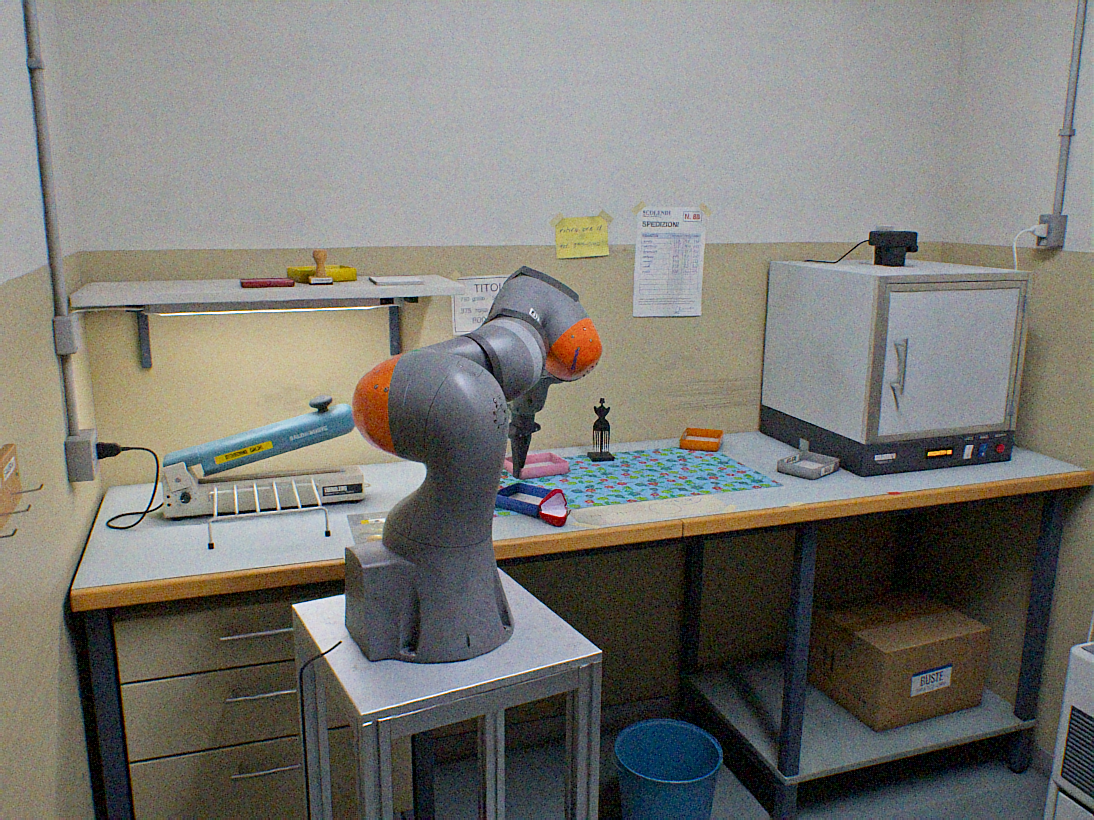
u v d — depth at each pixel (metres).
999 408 2.394
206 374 2.204
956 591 2.868
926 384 2.297
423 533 1.359
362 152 2.214
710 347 2.640
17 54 1.531
